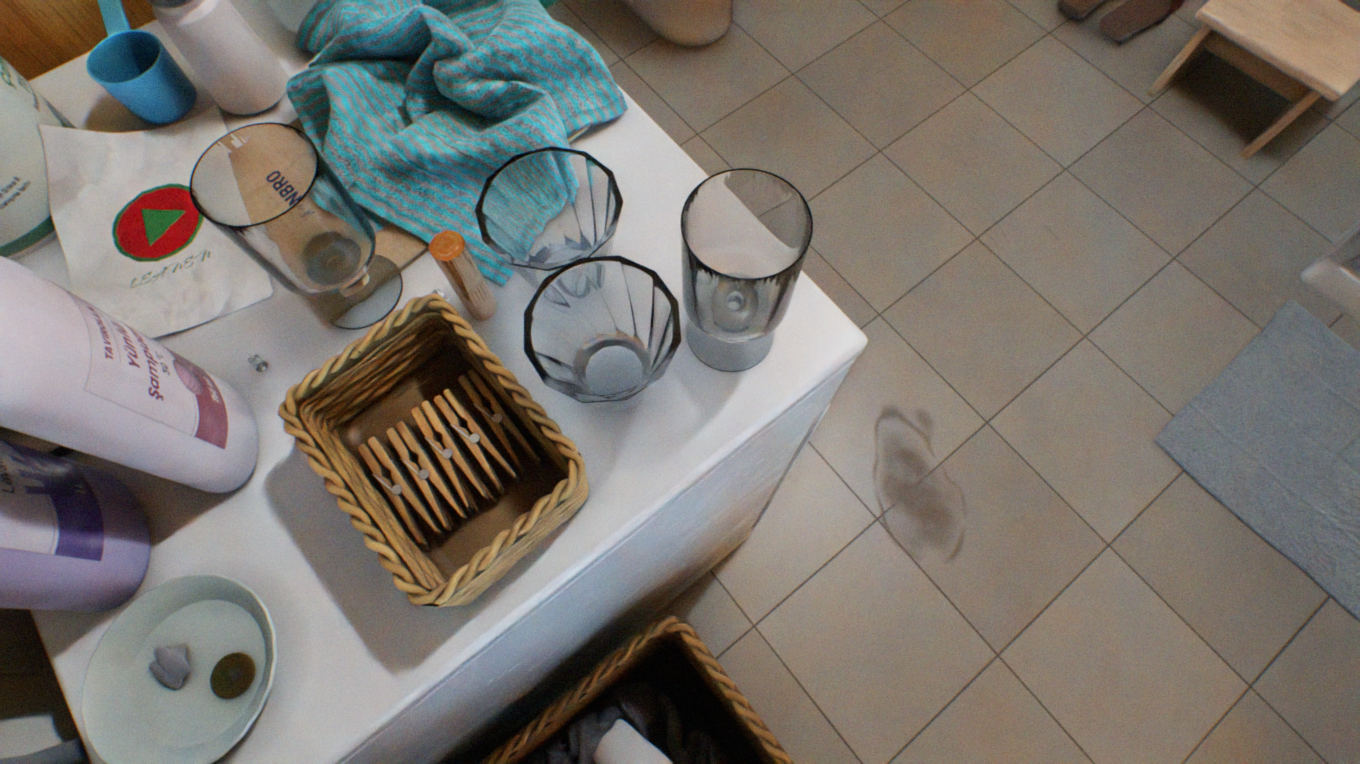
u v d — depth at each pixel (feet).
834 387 1.659
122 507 1.288
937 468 4.222
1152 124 5.194
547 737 2.893
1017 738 3.673
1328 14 4.603
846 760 3.642
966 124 5.203
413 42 1.597
